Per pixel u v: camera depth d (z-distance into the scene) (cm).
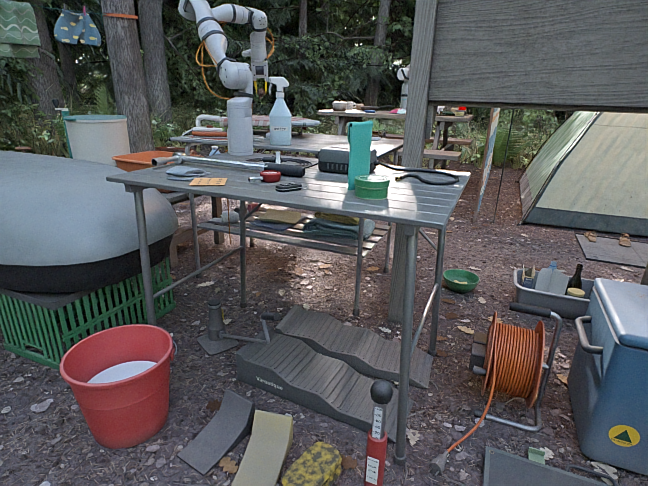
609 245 277.2
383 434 89.1
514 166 570.6
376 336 158.4
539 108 137.0
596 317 120.8
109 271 135.4
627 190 294.6
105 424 108.1
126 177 114.9
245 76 147.8
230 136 155.2
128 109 407.2
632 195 293.1
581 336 117.5
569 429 123.3
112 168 158.1
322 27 935.1
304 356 140.9
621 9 119.4
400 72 418.1
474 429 118.5
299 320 159.7
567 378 142.0
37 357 145.8
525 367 118.7
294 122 192.7
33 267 126.5
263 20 182.2
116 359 126.2
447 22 137.8
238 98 150.8
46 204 126.3
